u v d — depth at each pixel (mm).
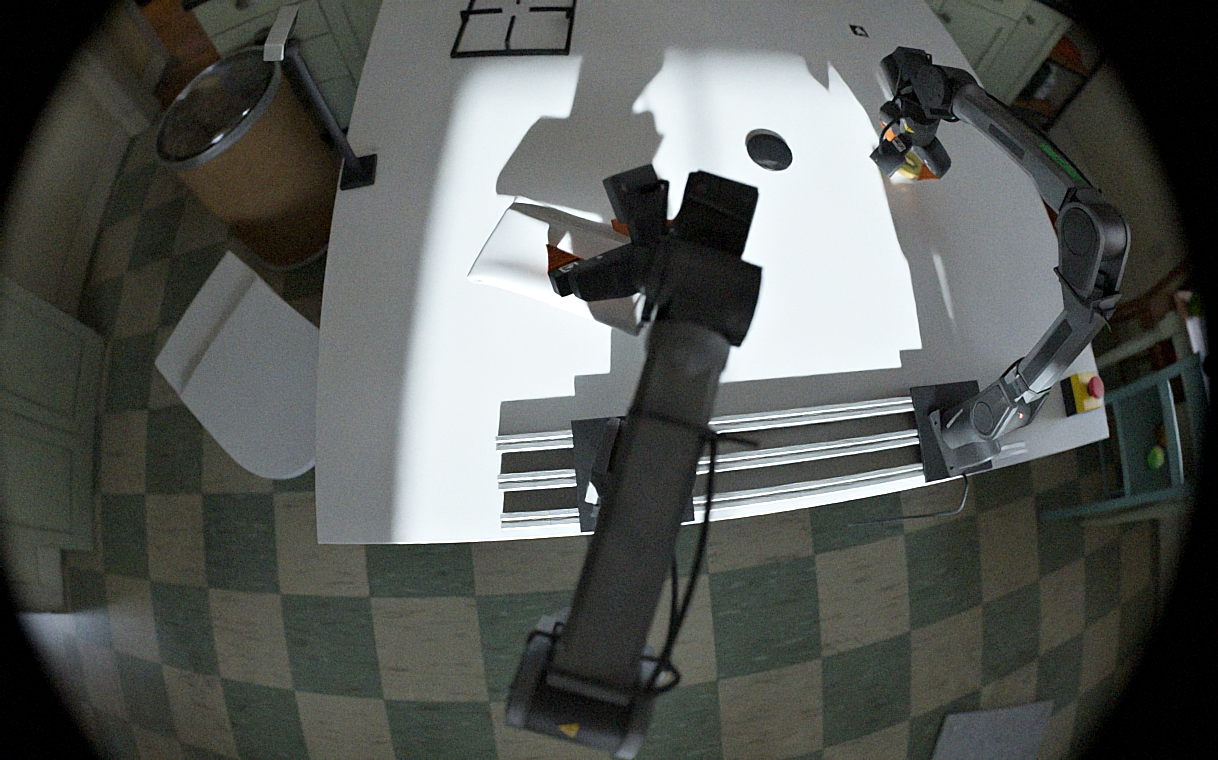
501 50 884
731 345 368
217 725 1261
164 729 1233
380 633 1374
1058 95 1705
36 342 1162
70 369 1363
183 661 1314
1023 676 1277
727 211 374
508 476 689
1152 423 1043
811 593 1397
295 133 1259
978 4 1125
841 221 804
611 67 885
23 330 1087
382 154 841
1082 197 343
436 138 846
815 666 1341
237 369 1112
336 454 715
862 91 885
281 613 1378
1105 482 1244
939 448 685
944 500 1451
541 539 1445
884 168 679
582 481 681
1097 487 1436
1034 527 1414
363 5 1186
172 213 1743
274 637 1357
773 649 1359
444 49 907
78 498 1334
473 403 733
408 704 1321
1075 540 1391
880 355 748
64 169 1430
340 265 788
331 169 1523
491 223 801
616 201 461
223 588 1389
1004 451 691
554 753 1289
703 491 703
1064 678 1252
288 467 1057
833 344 752
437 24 931
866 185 824
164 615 1352
